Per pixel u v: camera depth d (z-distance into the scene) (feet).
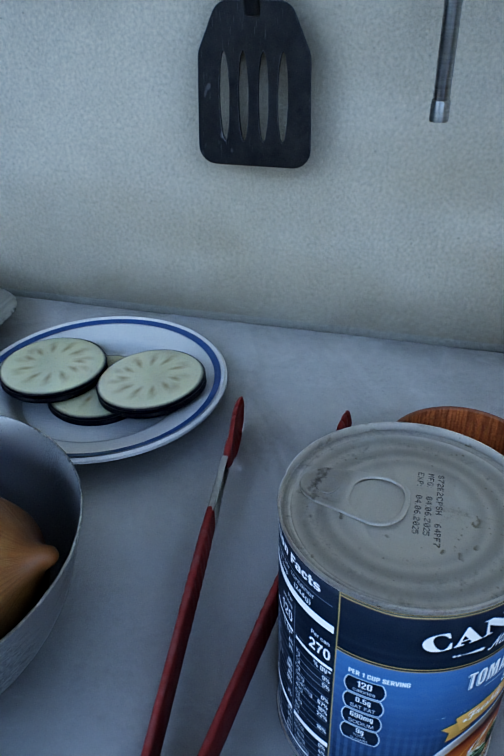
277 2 1.407
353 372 1.661
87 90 1.682
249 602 1.123
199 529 1.256
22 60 1.684
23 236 1.957
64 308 1.955
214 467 1.392
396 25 1.435
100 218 1.861
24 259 1.998
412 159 1.569
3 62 1.699
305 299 1.830
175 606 1.119
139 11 1.553
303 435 1.470
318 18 1.466
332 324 1.849
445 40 1.274
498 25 1.388
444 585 0.693
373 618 0.681
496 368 1.662
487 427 1.122
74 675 1.023
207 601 1.126
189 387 1.481
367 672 0.728
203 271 1.865
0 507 0.904
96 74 1.655
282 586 0.805
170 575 1.171
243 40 1.459
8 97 1.745
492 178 1.546
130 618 1.102
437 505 0.788
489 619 0.680
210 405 1.458
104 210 1.845
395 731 0.771
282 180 1.674
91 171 1.794
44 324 1.883
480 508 0.781
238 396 1.590
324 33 1.479
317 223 1.709
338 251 1.734
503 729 0.943
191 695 0.993
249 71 1.486
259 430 1.487
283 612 0.823
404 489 0.799
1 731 0.956
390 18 1.431
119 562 1.197
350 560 0.722
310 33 1.486
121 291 1.970
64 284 2.009
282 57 1.526
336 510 0.777
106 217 1.855
